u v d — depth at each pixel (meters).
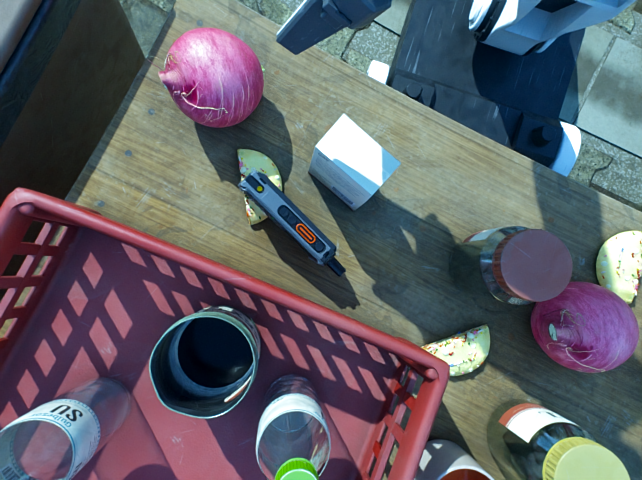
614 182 1.495
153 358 0.433
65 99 0.623
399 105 0.589
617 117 1.508
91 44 0.623
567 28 0.992
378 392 0.554
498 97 1.280
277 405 0.428
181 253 0.410
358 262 0.569
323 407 0.546
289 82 0.575
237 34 0.571
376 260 0.572
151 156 0.549
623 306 0.513
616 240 0.597
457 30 1.279
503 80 1.285
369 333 0.424
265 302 0.546
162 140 0.552
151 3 1.364
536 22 1.088
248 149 0.563
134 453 0.520
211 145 0.558
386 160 0.458
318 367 0.548
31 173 0.630
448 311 0.577
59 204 0.402
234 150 0.561
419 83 1.212
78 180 0.538
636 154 1.502
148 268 0.534
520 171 0.601
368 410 0.552
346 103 0.581
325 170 0.499
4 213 0.396
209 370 0.528
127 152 0.547
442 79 1.266
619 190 1.495
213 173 0.556
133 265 0.533
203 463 0.527
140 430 0.522
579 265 0.601
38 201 0.400
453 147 0.593
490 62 1.284
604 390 0.593
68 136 0.672
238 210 0.556
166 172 0.550
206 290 0.540
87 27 0.599
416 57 1.261
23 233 0.422
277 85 0.573
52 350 0.518
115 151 0.545
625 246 0.593
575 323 0.505
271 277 0.555
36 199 0.400
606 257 0.593
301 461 0.342
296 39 0.362
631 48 1.525
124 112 0.549
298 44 0.367
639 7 1.541
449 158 0.592
